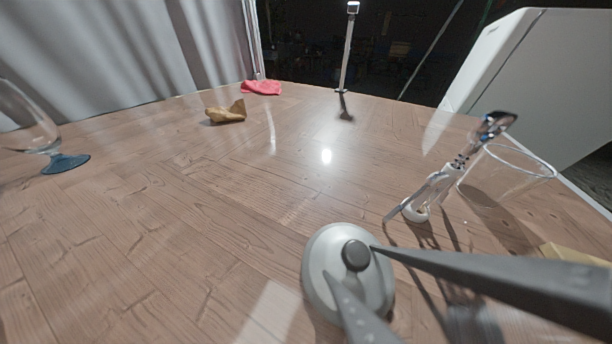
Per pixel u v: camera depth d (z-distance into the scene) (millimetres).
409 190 261
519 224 218
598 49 469
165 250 163
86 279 136
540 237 202
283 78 4200
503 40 576
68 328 111
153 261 153
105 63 411
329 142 370
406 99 3846
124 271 144
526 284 60
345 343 119
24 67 304
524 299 60
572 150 626
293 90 752
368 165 309
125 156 284
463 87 805
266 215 207
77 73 371
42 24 307
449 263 90
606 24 439
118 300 127
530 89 603
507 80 626
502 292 67
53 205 192
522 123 671
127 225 180
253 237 183
